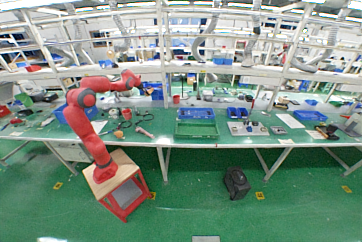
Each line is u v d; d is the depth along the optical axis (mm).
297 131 1232
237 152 2039
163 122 1351
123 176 977
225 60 1441
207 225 1207
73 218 1195
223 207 1352
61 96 2010
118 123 1332
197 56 1619
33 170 1640
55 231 1084
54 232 1076
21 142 2121
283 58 3507
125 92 1884
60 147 1263
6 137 1116
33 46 1128
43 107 1672
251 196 1442
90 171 996
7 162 1726
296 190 1465
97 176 898
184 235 1135
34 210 1217
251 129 1191
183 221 1240
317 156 1912
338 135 1172
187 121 1368
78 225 1148
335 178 1565
